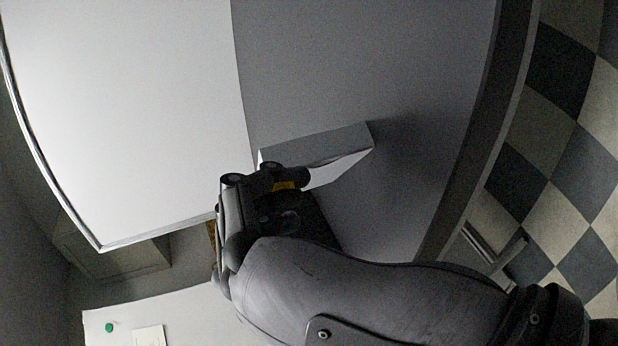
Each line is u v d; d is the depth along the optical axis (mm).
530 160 736
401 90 127
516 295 56
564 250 636
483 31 72
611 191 431
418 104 119
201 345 711
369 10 125
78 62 419
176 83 614
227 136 787
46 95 397
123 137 619
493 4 63
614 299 384
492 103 92
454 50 88
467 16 76
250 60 466
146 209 798
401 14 106
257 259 74
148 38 501
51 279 1077
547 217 703
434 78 104
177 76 603
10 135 696
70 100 460
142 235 842
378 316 59
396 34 115
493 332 52
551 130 624
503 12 64
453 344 53
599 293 460
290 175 132
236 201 100
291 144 152
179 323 758
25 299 661
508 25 68
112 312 727
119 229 784
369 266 70
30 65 308
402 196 154
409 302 58
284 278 69
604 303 427
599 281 469
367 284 65
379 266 70
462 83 91
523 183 786
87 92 483
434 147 118
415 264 68
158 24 492
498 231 946
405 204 154
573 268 594
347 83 174
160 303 802
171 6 479
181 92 636
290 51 255
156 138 677
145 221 823
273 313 70
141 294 1396
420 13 96
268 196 138
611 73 340
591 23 336
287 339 71
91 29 391
